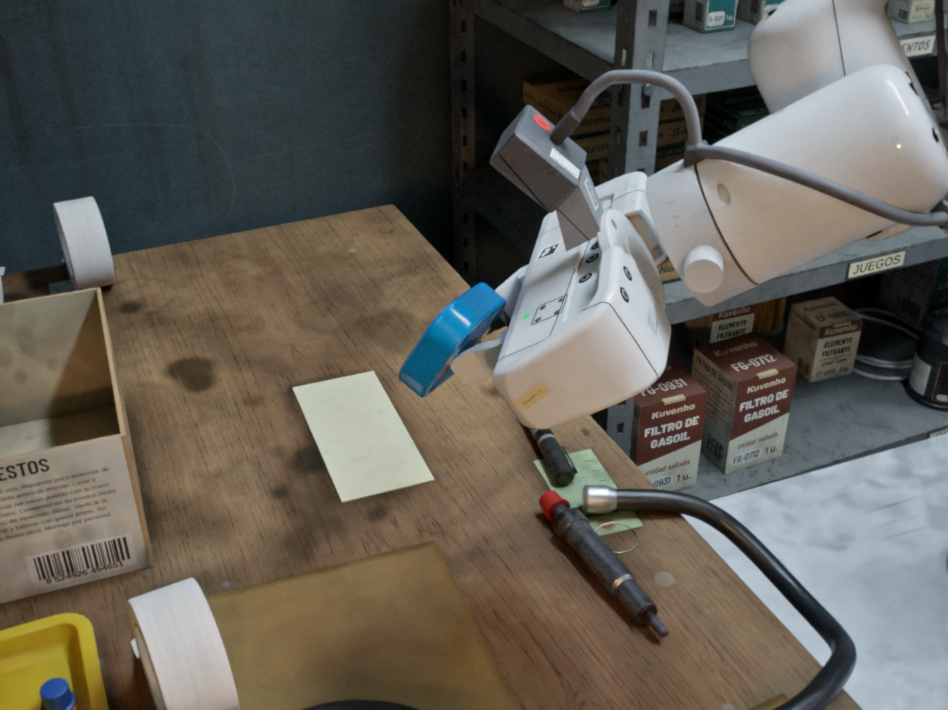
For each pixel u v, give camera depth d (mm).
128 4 1270
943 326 1569
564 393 516
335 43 1395
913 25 1206
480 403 950
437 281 1143
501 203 1458
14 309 871
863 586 887
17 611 740
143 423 927
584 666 697
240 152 1413
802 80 566
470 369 598
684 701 673
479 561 780
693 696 676
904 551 922
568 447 895
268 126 1412
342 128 1456
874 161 492
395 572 771
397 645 712
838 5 550
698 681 686
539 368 511
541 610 739
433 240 1601
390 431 913
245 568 775
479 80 1505
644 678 688
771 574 801
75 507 729
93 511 736
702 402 1382
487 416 933
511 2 1298
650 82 530
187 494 846
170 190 1399
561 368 509
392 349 1027
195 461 881
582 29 1197
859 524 952
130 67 1305
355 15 1388
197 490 850
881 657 822
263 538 802
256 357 1016
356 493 844
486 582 762
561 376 511
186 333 1054
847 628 848
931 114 573
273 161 1438
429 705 671
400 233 1242
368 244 1218
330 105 1433
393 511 827
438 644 713
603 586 752
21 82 1263
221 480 860
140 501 757
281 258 1190
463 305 586
